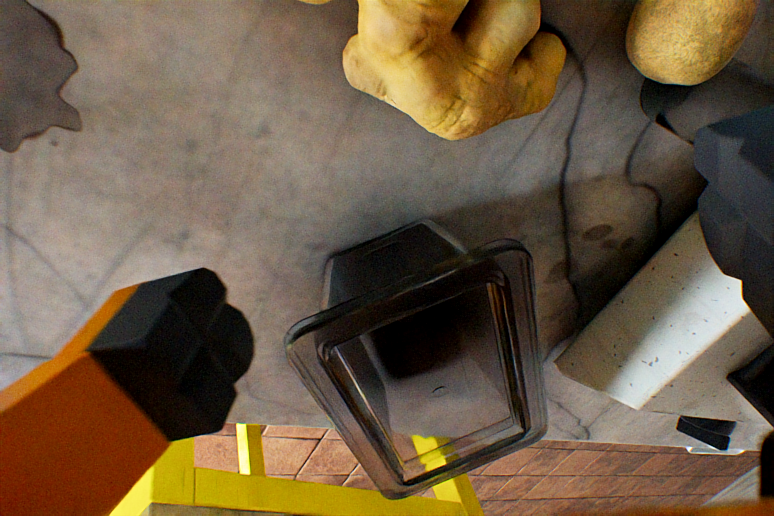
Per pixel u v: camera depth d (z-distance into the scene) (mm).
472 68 191
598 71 247
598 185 295
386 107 228
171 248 243
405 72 185
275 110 215
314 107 219
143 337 60
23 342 253
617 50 242
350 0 196
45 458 59
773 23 257
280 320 292
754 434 642
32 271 231
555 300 352
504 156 263
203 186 228
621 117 268
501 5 185
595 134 270
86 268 237
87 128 199
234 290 269
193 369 68
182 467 408
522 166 270
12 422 56
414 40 176
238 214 241
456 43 188
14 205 210
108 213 223
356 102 223
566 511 3301
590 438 513
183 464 410
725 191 53
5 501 56
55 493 60
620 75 251
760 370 303
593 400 462
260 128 218
